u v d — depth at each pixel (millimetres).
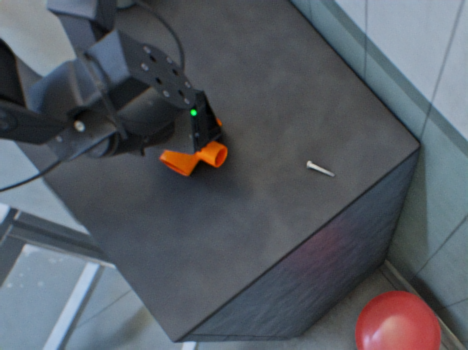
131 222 570
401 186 719
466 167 552
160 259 558
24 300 1495
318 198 581
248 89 622
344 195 582
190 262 557
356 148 601
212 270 554
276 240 565
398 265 1370
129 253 559
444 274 986
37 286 1507
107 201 577
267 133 605
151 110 369
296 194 582
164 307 542
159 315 539
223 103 616
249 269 555
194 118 486
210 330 597
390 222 928
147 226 569
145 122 380
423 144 611
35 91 379
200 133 499
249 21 650
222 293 547
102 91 335
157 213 573
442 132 543
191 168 570
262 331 889
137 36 640
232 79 626
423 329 1103
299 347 1458
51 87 370
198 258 558
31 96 380
